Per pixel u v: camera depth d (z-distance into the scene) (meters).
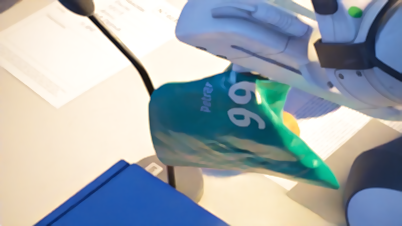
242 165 0.888
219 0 0.694
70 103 1.142
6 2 2.241
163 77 1.163
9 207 1.057
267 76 0.805
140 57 1.182
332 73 0.665
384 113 0.787
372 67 0.623
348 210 0.578
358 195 0.565
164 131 0.888
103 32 0.861
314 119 1.119
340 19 0.646
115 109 1.135
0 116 1.133
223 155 0.883
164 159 0.929
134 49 1.190
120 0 1.241
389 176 0.549
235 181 1.071
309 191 1.059
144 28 1.211
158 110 0.874
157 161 1.066
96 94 1.150
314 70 0.711
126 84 1.158
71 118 1.129
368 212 0.559
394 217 0.546
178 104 0.855
